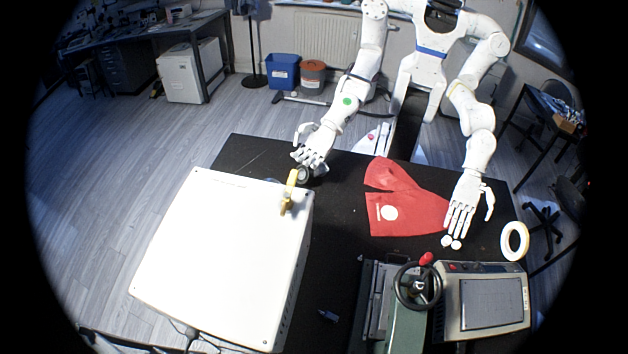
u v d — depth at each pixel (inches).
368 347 17.27
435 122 88.40
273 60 96.36
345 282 22.51
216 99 93.91
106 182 64.44
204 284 13.00
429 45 30.25
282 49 99.05
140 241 52.89
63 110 95.91
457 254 24.06
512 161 76.06
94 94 103.83
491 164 74.46
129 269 47.46
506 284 17.99
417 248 24.83
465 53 67.98
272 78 94.52
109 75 88.39
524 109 87.55
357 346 17.39
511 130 89.80
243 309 12.22
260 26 92.55
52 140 78.50
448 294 18.57
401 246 25.05
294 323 19.73
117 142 77.00
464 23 25.19
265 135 79.83
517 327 14.83
